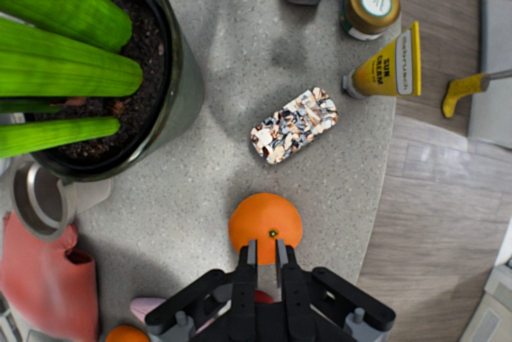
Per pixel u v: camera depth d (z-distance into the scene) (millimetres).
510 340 886
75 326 264
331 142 234
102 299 301
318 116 216
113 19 100
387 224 1171
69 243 264
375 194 240
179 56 112
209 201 256
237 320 99
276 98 230
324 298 141
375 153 232
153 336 104
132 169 256
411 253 1192
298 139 222
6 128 60
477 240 1142
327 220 250
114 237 276
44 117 132
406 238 1177
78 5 76
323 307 135
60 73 64
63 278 252
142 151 123
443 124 1040
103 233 277
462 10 897
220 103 235
